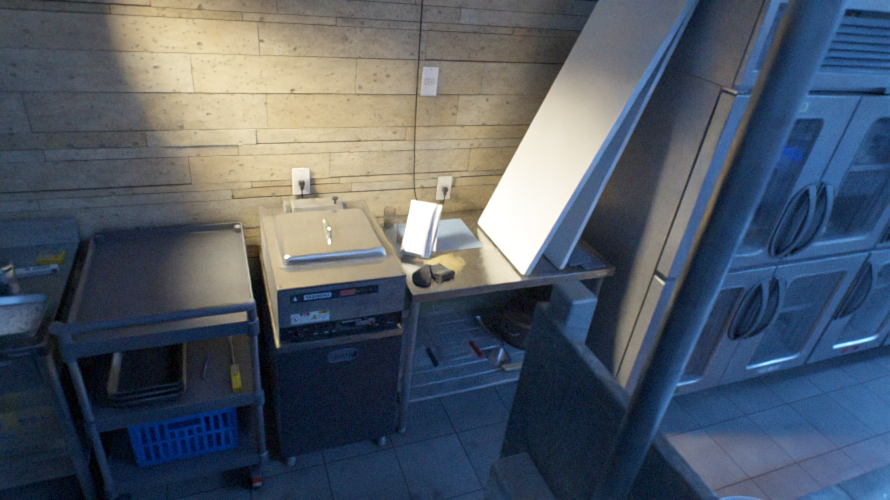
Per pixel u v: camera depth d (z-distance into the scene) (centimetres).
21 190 195.5
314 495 216.6
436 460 237.0
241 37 195.2
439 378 251.9
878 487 149.5
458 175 257.9
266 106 210.9
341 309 188.8
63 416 179.4
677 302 28.1
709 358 260.1
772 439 268.6
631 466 33.7
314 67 209.4
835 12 20.6
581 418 42.0
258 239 238.0
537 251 217.2
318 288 181.0
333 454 233.9
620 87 199.5
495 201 248.3
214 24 190.2
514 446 53.0
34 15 171.4
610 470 34.7
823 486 247.3
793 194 216.7
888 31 190.9
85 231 210.4
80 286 182.7
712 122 188.5
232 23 192.0
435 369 257.4
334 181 236.9
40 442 195.1
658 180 213.8
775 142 23.1
